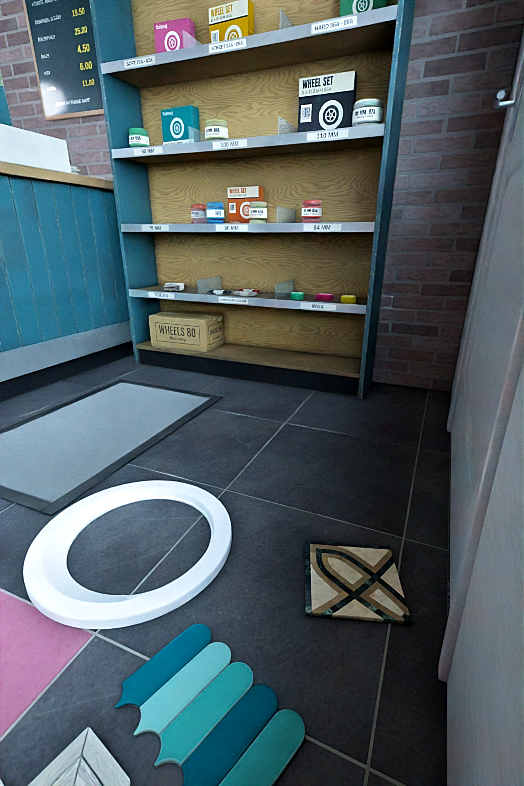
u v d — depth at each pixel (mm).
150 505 1122
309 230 1700
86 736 609
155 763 577
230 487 1202
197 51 1651
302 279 2042
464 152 1637
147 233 2250
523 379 467
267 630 770
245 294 1985
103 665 710
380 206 1570
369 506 1122
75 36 2103
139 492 1148
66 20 2095
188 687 669
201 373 2202
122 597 822
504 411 511
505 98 1538
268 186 1960
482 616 487
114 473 1272
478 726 433
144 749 598
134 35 1983
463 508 829
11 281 1752
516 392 492
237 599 834
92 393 1902
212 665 702
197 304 2336
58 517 1031
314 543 971
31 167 1725
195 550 962
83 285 2094
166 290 2099
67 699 661
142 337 2336
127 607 783
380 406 1782
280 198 1956
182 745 596
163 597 804
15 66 2324
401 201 1775
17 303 1790
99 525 1045
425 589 862
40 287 1878
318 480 1239
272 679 687
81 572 901
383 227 1679
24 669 706
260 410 1735
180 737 605
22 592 853
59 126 2339
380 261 1744
